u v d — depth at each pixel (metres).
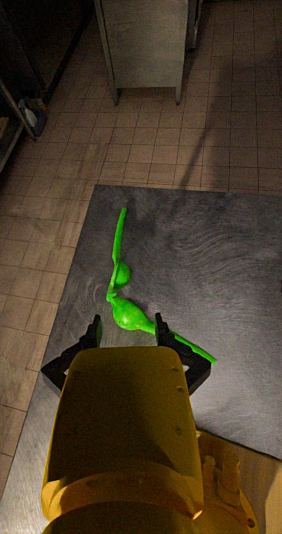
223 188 1.477
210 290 0.350
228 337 0.321
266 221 0.382
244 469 0.258
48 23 1.825
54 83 2.131
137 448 0.105
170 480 0.090
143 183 1.582
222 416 0.287
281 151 1.528
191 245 0.384
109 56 1.594
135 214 0.423
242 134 1.632
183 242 0.388
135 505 0.077
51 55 1.915
